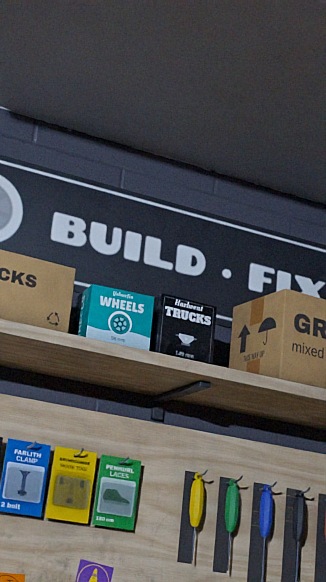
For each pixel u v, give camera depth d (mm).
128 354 2117
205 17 1992
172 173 2567
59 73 2241
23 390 2282
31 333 2038
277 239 2652
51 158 2435
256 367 2360
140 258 2473
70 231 2410
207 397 2370
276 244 2648
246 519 2416
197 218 2564
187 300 2273
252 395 2312
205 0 1940
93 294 2164
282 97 2250
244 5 1944
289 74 2159
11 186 2372
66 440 2271
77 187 2443
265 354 2342
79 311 2217
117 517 2257
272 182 2658
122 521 2260
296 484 2493
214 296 2536
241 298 2568
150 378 2251
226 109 2323
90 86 2282
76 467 2237
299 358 2314
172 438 2381
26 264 2101
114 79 2244
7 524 2176
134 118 2402
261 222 2648
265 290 2603
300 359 2314
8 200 2361
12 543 2172
